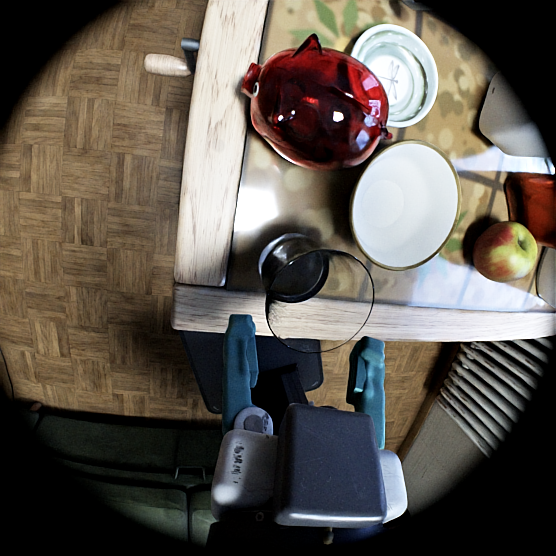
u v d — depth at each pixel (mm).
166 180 836
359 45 206
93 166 784
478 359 955
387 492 81
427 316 328
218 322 281
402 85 235
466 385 996
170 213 866
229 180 243
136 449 894
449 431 1152
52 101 704
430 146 214
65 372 961
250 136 236
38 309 875
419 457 1293
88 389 999
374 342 161
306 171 253
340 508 61
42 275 846
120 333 954
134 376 1014
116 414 1054
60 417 927
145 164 811
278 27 212
